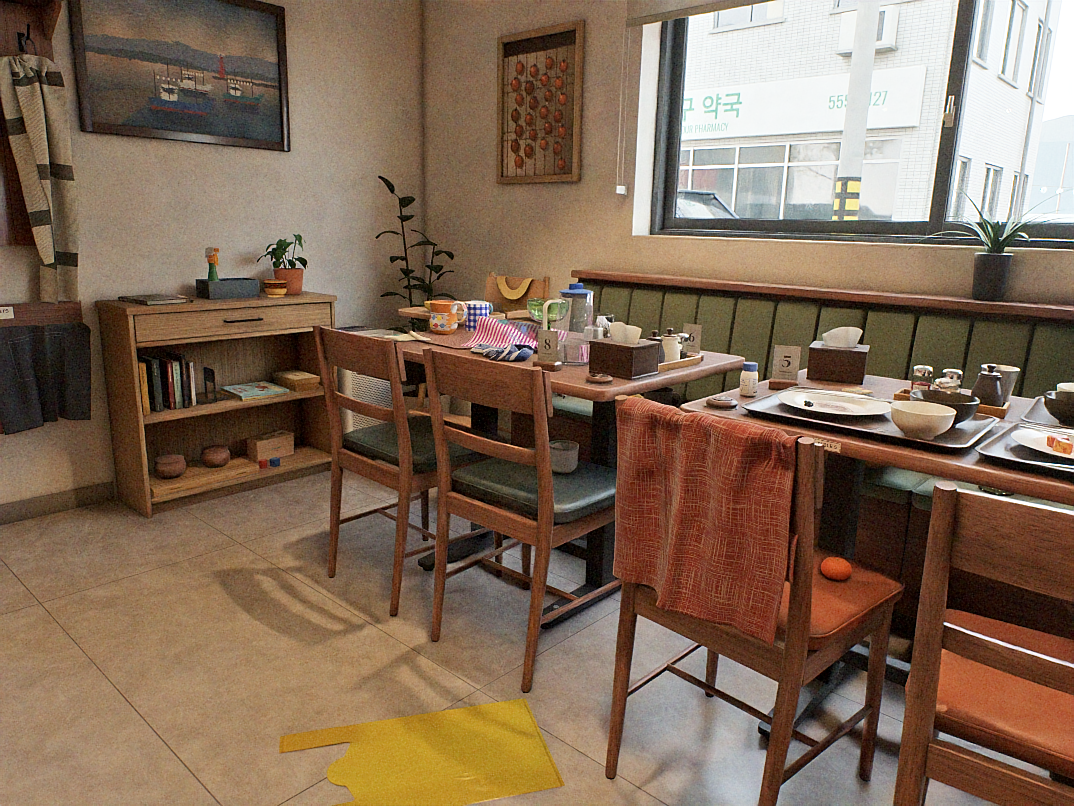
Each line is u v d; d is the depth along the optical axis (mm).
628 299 2973
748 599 1232
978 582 1950
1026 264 2162
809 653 1274
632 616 1502
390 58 3586
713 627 1364
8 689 1800
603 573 2252
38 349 2651
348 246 3594
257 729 1681
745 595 1236
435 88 3691
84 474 2915
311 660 1948
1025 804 999
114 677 1857
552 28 3133
